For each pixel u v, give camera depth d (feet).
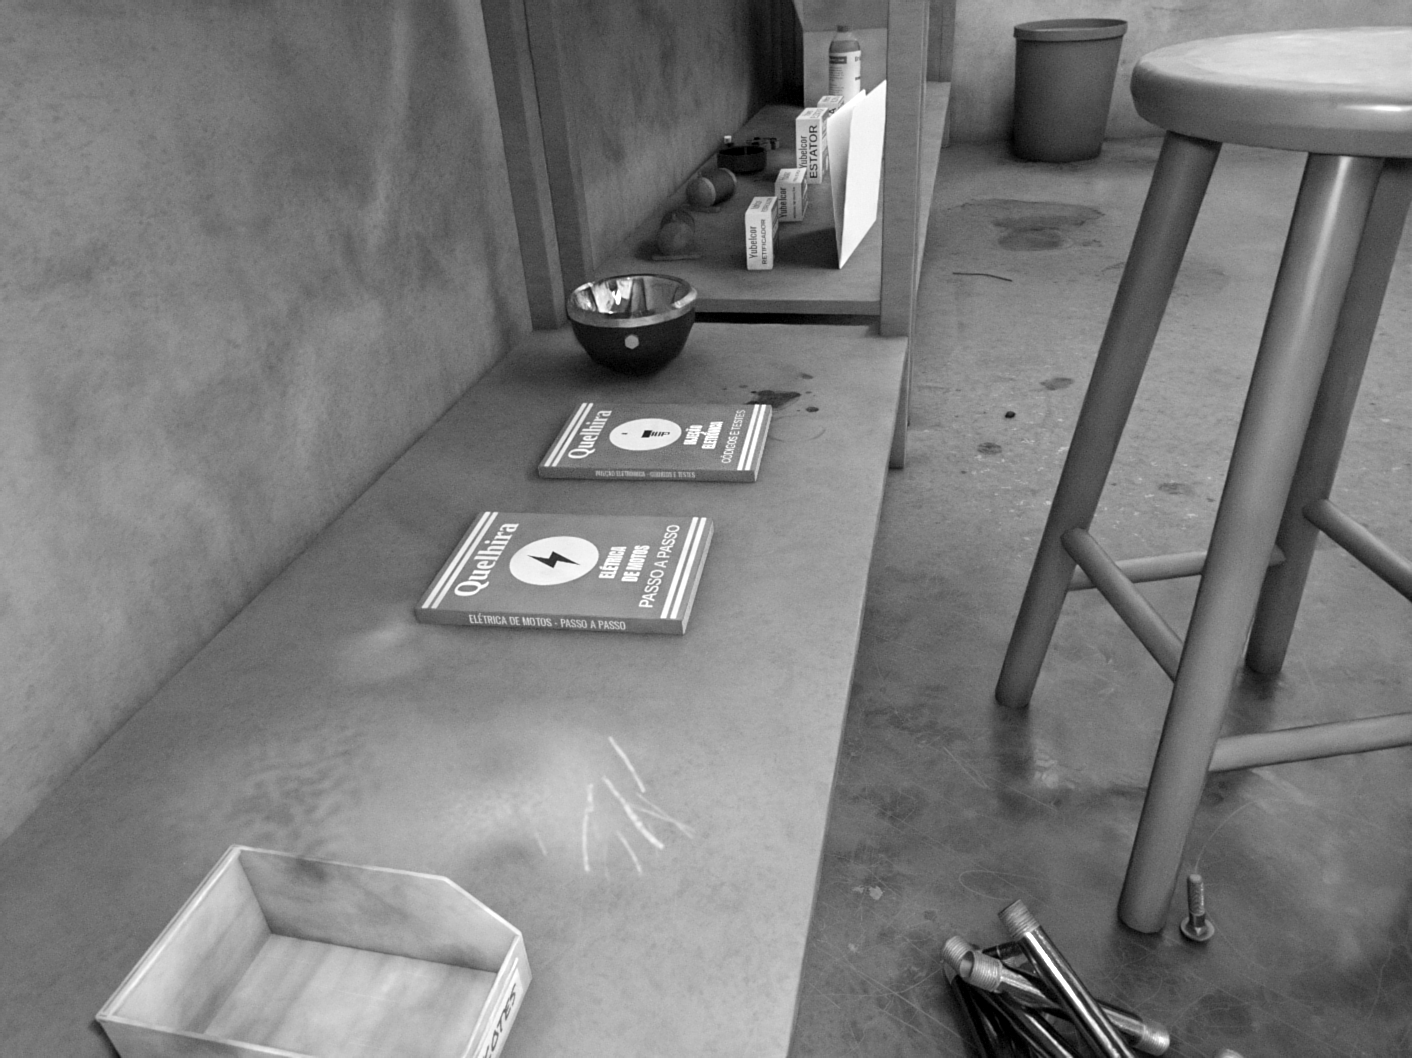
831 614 2.742
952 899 2.715
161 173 2.765
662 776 2.264
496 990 1.694
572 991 1.821
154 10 2.706
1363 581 3.810
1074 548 2.859
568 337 4.713
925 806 3.000
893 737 3.256
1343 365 2.692
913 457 4.883
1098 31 9.278
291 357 3.358
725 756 2.305
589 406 3.911
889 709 3.370
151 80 2.711
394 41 3.838
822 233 5.944
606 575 2.879
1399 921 2.575
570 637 2.727
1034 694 3.388
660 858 2.067
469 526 3.271
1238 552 2.147
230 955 1.844
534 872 2.056
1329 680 3.356
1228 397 5.229
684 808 2.178
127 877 2.112
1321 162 1.852
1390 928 2.559
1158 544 4.109
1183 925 2.588
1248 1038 2.340
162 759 2.415
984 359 5.858
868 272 5.262
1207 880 2.716
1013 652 3.238
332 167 3.511
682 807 2.181
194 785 2.332
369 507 3.422
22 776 2.459
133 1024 1.546
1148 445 4.837
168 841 2.190
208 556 3.036
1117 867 2.770
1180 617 3.693
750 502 3.289
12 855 2.184
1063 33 9.314
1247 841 2.818
